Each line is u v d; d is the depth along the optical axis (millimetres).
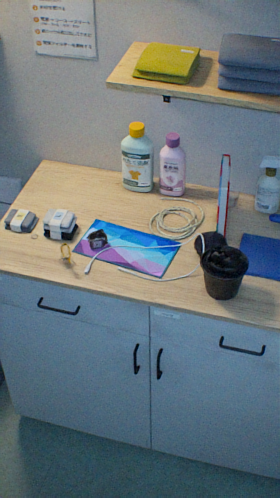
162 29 1909
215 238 1940
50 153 2359
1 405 2674
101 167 2335
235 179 2201
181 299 1885
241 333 1868
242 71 1688
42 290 1999
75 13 1950
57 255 2022
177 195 2208
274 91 1700
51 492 2393
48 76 2138
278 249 2012
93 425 2454
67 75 2115
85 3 1918
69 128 2259
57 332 2120
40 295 2018
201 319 1877
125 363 2125
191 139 2146
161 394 2185
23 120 2292
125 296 1900
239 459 2326
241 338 1882
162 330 1959
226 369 1997
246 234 2061
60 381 2313
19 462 2484
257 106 1698
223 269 1788
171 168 2134
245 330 1854
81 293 1954
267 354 1896
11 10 2005
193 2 1823
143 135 2104
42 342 2183
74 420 2470
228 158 2021
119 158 2285
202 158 2184
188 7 1838
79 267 1984
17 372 2359
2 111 2291
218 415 2174
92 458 2497
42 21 2000
